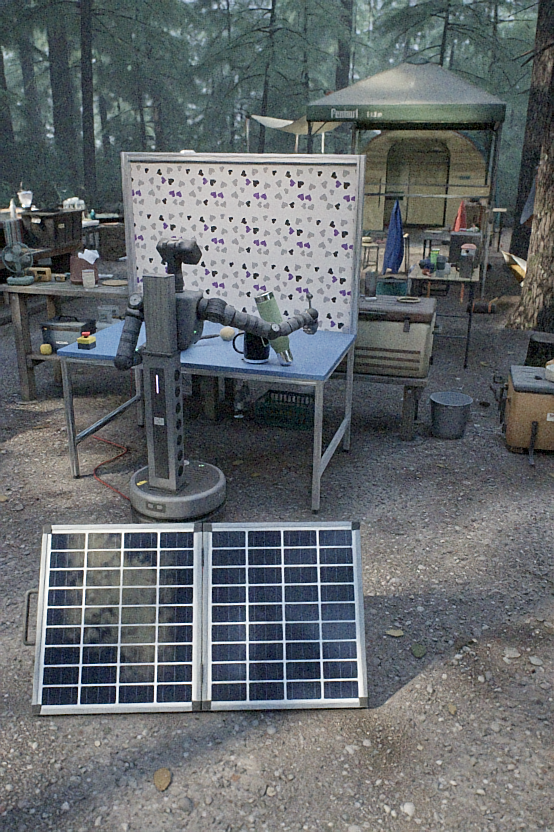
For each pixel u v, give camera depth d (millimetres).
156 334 2996
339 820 1902
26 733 2173
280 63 18558
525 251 10540
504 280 9883
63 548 2351
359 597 2346
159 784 2000
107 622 2298
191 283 4183
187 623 2308
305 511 3526
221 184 3940
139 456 4136
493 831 1875
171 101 29230
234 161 3840
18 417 4717
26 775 2030
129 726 2204
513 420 4139
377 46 44324
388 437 4438
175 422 3112
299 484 3815
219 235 4039
